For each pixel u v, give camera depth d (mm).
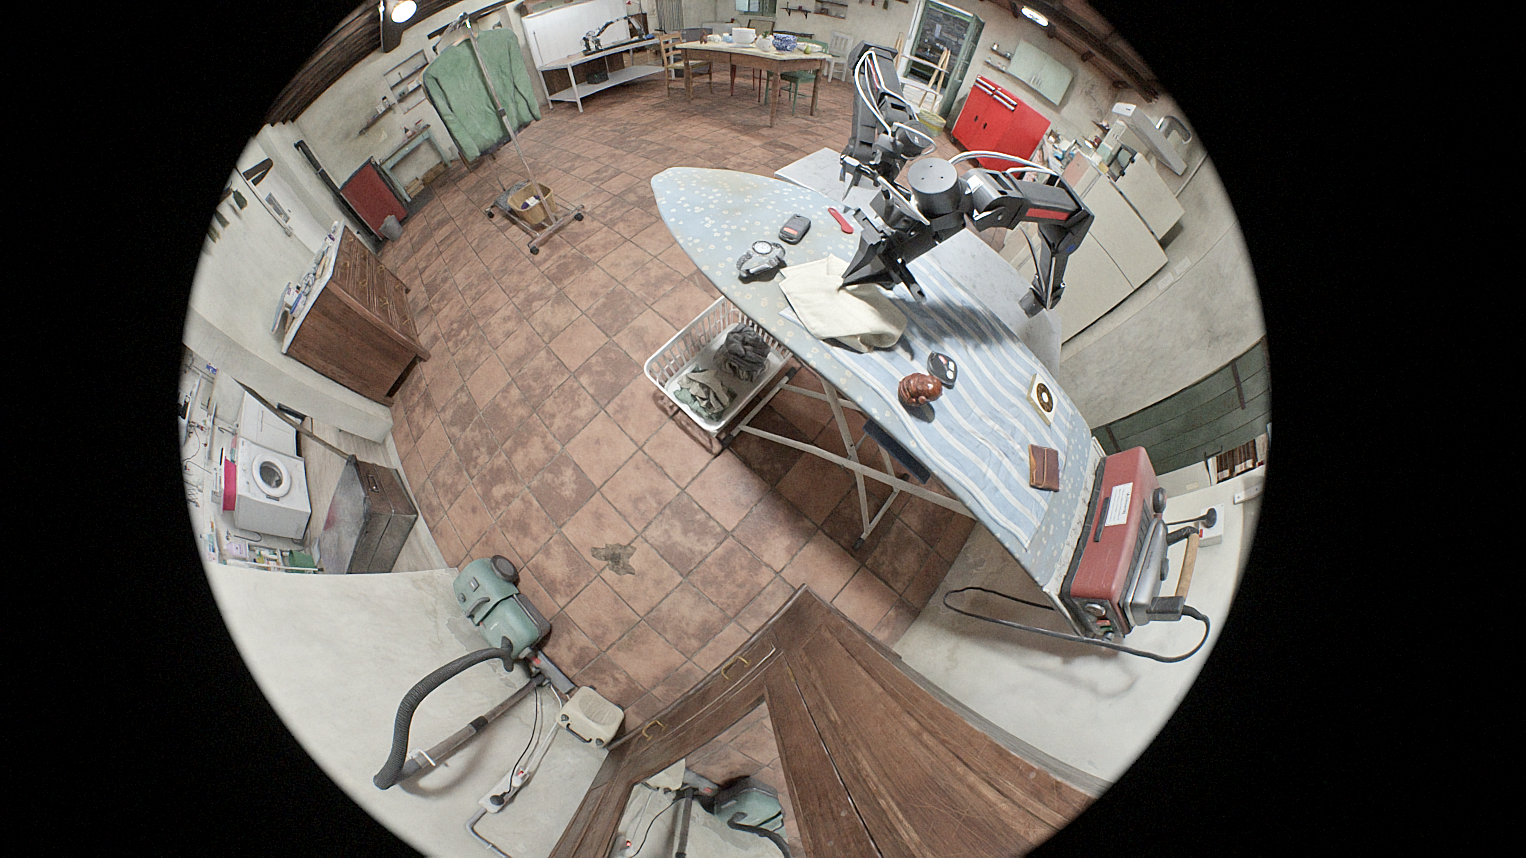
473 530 1117
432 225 1929
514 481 1202
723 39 1748
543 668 898
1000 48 1099
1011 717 296
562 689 869
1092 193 514
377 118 1089
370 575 553
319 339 674
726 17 2947
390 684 311
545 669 897
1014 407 398
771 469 1234
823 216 525
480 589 856
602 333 1441
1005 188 244
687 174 573
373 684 254
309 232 844
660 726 709
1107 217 515
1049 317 571
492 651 534
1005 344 438
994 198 239
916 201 293
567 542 1127
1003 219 261
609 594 1063
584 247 1648
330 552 672
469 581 853
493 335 1453
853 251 494
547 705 781
